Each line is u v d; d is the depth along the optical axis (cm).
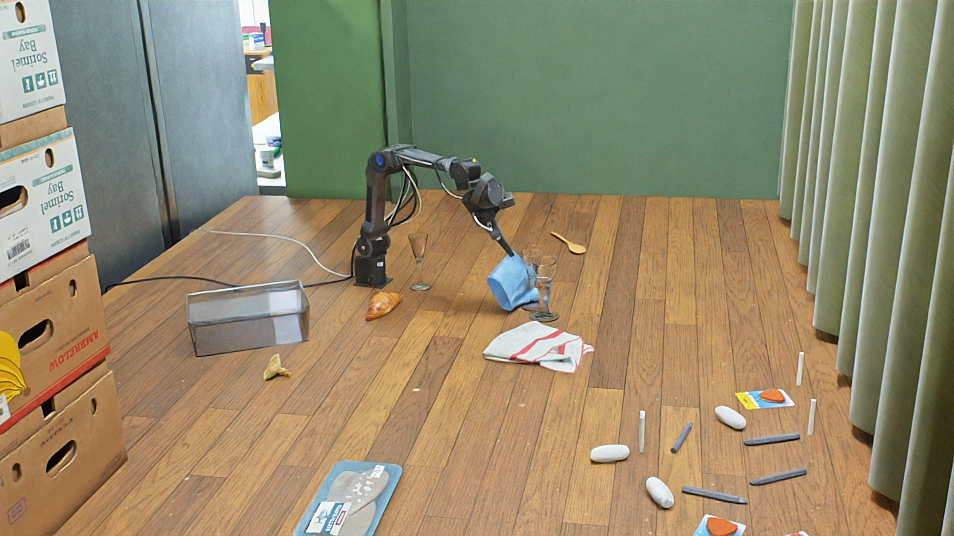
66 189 173.2
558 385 224.3
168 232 336.2
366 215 277.4
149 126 320.9
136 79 311.8
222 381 230.5
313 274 294.9
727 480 186.5
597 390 221.6
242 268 301.3
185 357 243.2
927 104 153.4
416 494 184.8
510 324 256.9
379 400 219.8
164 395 224.7
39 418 170.8
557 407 214.7
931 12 165.3
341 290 282.3
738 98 343.0
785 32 332.4
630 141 355.8
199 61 352.7
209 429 209.6
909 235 160.7
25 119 162.6
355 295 278.4
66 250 175.6
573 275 288.6
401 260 304.3
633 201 356.1
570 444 200.2
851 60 218.4
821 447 196.6
